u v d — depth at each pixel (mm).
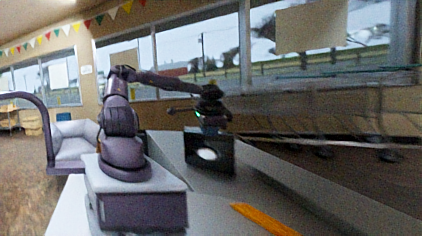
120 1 2890
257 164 499
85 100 3520
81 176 615
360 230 283
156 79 511
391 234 267
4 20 3218
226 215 372
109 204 314
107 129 347
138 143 330
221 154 517
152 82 522
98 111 3393
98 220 327
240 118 2269
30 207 1458
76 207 460
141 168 324
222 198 422
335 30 1828
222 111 449
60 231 389
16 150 3018
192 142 576
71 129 2088
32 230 1211
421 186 1139
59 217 432
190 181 504
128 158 326
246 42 2172
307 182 401
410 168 1315
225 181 483
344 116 1820
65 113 3729
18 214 1392
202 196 438
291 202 383
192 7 2384
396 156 1390
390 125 1681
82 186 552
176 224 296
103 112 366
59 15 3324
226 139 507
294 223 333
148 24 2745
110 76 567
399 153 1512
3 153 2952
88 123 1987
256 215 350
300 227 324
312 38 1916
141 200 303
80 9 3189
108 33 3074
